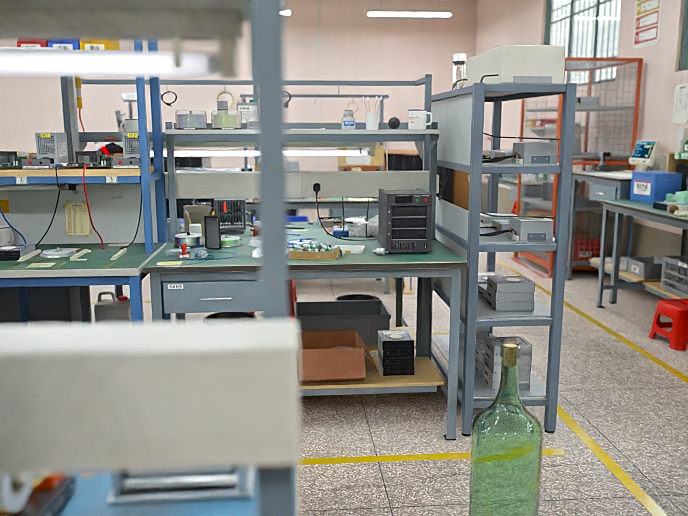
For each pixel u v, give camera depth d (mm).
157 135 3101
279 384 638
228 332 675
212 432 641
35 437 629
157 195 3151
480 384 3092
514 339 3066
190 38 864
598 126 6737
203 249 3000
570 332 4433
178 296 2673
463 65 3490
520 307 2972
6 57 840
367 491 2483
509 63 2707
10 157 2934
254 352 630
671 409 3211
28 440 629
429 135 3358
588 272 6300
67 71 851
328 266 2684
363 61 11013
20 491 901
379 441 2882
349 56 10981
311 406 3247
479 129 2686
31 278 2591
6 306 3341
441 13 9766
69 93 3114
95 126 10873
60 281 2602
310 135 3307
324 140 3316
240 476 1001
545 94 2958
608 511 2352
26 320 3215
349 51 10967
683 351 4051
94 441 634
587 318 4757
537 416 3133
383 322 3564
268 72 692
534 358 3928
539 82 2728
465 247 2846
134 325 699
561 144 2747
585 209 5995
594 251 6133
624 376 3641
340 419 3101
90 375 622
